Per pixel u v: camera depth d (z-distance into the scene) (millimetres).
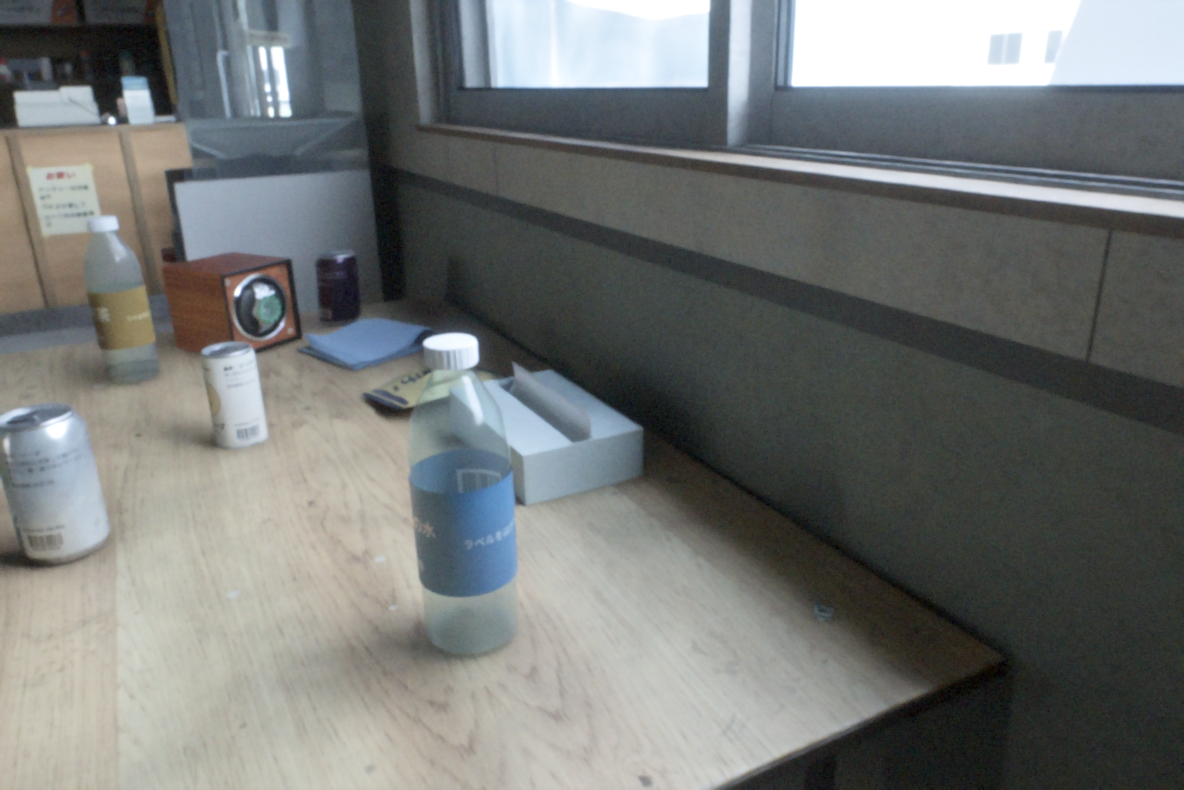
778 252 727
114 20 5392
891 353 633
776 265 732
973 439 581
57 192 4042
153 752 511
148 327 1141
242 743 516
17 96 4042
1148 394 472
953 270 572
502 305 1326
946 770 659
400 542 736
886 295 628
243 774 493
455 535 551
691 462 872
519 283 1249
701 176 805
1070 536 529
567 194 1061
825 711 529
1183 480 463
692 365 876
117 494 837
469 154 1338
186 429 990
